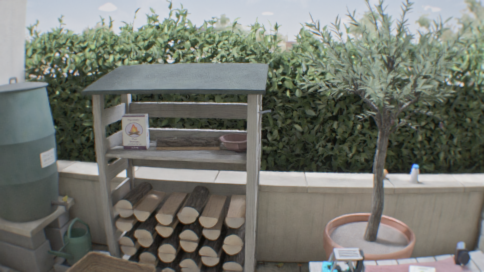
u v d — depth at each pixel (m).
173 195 2.063
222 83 1.627
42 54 2.608
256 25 2.520
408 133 2.322
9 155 1.705
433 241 2.091
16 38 2.304
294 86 2.391
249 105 1.615
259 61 2.461
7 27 2.162
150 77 1.772
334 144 2.624
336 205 2.111
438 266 0.851
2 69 2.185
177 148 1.863
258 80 1.662
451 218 2.040
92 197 2.301
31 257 1.817
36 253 1.830
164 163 2.131
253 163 1.674
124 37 2.644
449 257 0.889
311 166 2.519
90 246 2.046
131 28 2.711
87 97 2.525
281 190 2.098
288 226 2.178
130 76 1.814
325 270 0.818
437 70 1.285
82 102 2.566
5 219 1.828
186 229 1.857
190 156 1.751
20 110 1.723
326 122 2.478
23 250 1.815
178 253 2.055
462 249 0.843
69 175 2.254
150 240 1.868
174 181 2.150
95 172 2.266
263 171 2.348
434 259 0.899
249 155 1.668
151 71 1.885
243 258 1.917
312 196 2.116
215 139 1.880
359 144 2.568
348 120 2.538
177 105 2.042
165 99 2.532
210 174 2.279
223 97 2.515
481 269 0.790
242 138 1.907
